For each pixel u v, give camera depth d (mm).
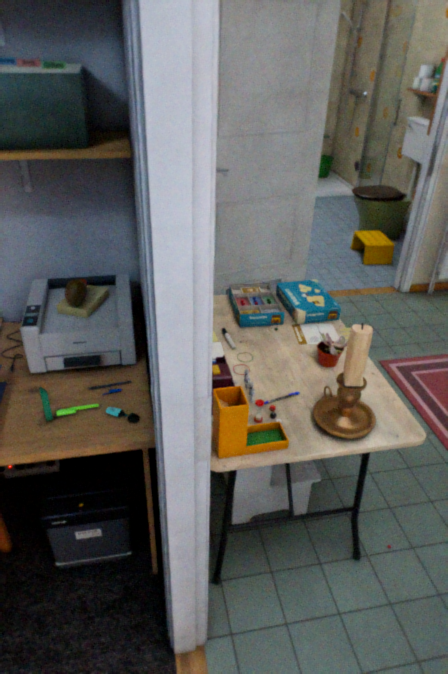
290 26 2653
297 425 1548
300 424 1552
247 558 1975
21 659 1647
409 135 4559
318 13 2677
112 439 1456
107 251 1951
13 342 1863
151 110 747
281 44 2682
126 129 1723
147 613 1784
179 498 1241
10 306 1999
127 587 1863
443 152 3338
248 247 3268
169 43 705
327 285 3992
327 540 2052
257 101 2788
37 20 1508
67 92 1401
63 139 1465
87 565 1932
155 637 1716
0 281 1934
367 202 4581
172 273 901
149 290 934
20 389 1635
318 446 1475
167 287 915
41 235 1867
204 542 1381
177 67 723
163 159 790
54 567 1922
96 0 1509
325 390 1655
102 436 1465
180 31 699
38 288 1822
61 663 1640
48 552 1974
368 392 1693
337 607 1820
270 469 1940
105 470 2333
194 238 885
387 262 4363
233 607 1810
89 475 2306
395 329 3456
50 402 1585
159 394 1074
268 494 2022
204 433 1151
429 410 2742
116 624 1749
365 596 1857
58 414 1523
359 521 2133
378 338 3353
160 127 763
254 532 2075
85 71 1605
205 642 1707
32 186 1766
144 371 1734
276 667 1647
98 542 1864
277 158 3024
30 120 1422
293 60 2755
